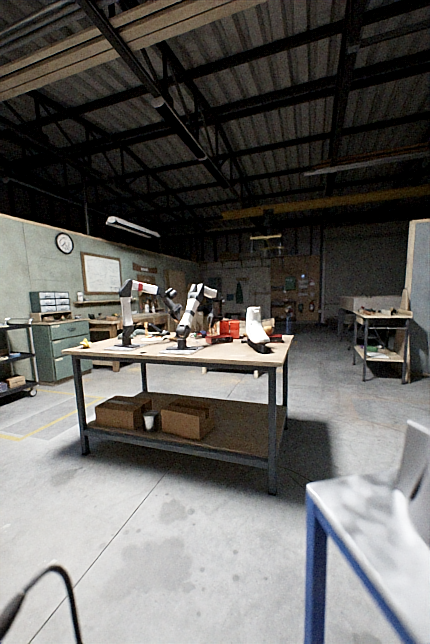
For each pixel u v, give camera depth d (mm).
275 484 1525
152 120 4902
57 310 3778
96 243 4676
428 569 396
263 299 10136
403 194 5664
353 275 9016
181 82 3663
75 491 1610
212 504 1481
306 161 5986
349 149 5668
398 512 498
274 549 1211
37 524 1382
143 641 901
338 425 2310
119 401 2067
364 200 5905
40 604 1019
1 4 2551
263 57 3310
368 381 3400
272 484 1524
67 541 1280
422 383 3274
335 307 9347
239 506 1462
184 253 11004
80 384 1912
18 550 1241
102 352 1743
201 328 7129
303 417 2476
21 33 2244
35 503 1524
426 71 3754
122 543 1262
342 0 2795
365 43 2295
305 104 4458
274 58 3583
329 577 1086
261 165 6156
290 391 3133
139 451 2007
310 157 5931
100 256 4751
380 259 8698
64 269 4082
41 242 3728
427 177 6552
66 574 528
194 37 3107
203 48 3319
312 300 9480
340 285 9192
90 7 1987
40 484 1679
